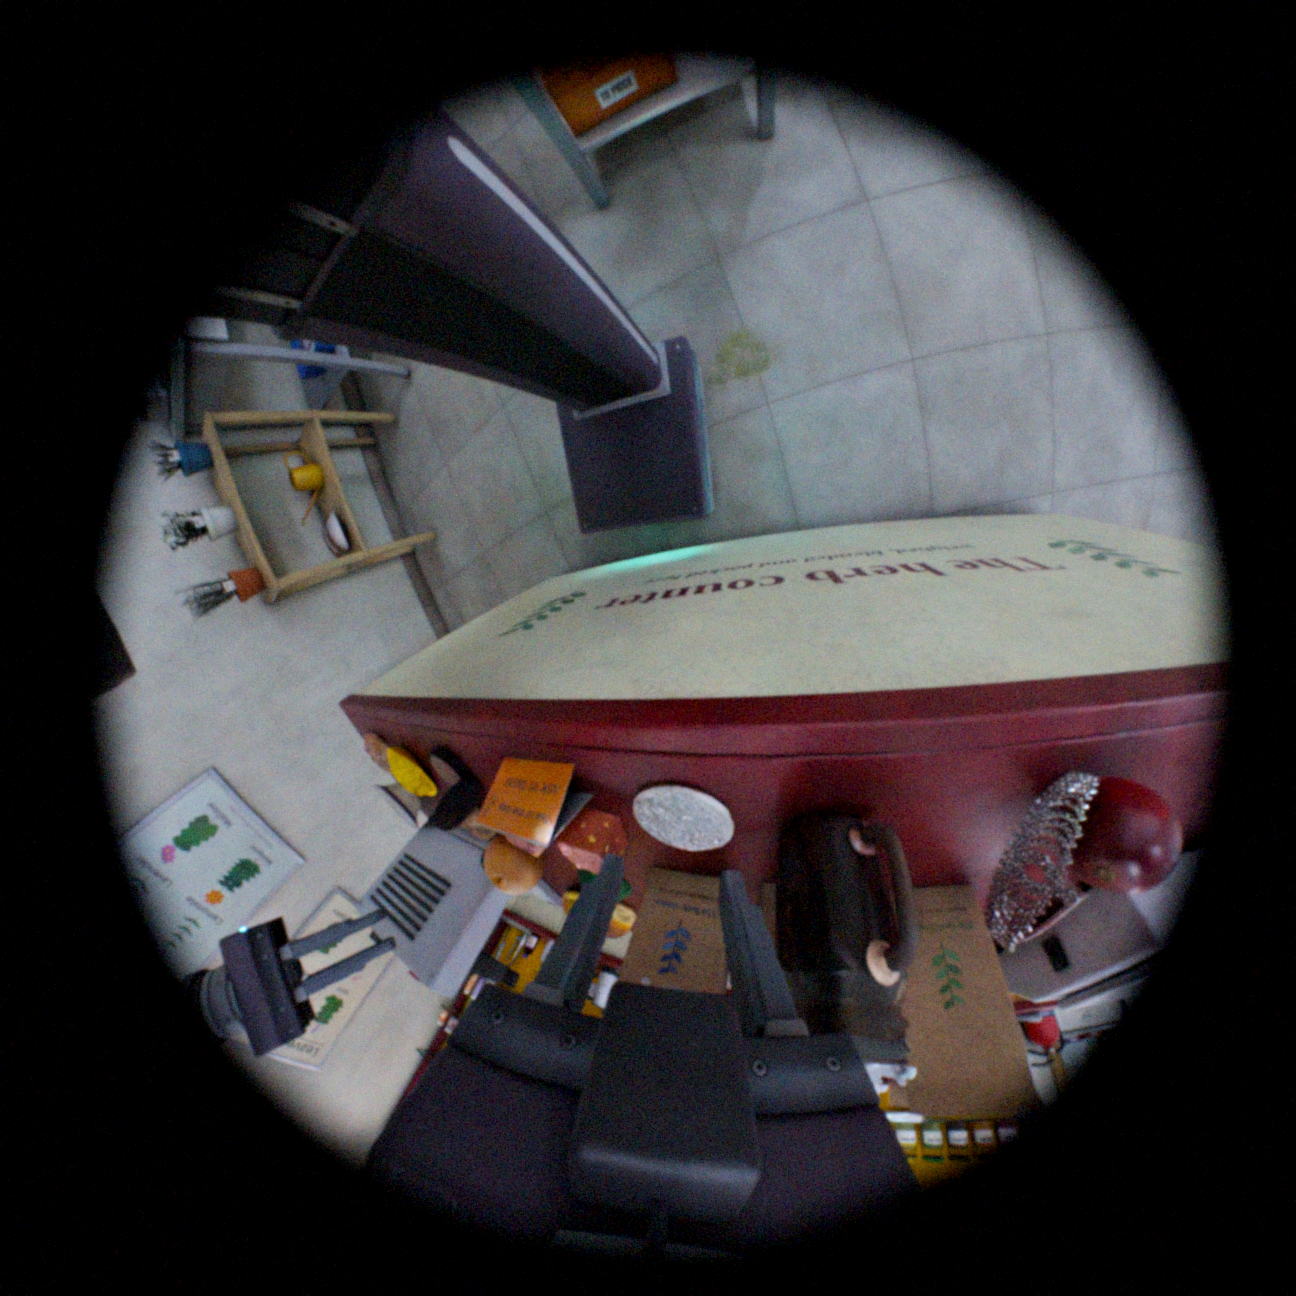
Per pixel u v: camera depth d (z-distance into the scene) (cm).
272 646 79.3
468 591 142.8
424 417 100.7
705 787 21.3
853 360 60.0
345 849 97.0
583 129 31.3
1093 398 37.4
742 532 94.0
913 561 37.8
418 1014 103.2
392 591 131.4
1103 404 36.6
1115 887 7.4
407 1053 89.3
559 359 38.1
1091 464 45.2
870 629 24.4
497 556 126.6
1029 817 11.7
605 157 43.0
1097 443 41.9
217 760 57.7
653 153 41.0
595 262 61.5
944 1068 10.0
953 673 16.5
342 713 105.6
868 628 24.6
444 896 38.2
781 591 38.0
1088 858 8.8
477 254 15.4
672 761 20.8
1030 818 11.6
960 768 14.3
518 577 129.0
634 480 73.1
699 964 21.5
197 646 54.2
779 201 43.0
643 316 68.1
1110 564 21.7
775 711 18.0
